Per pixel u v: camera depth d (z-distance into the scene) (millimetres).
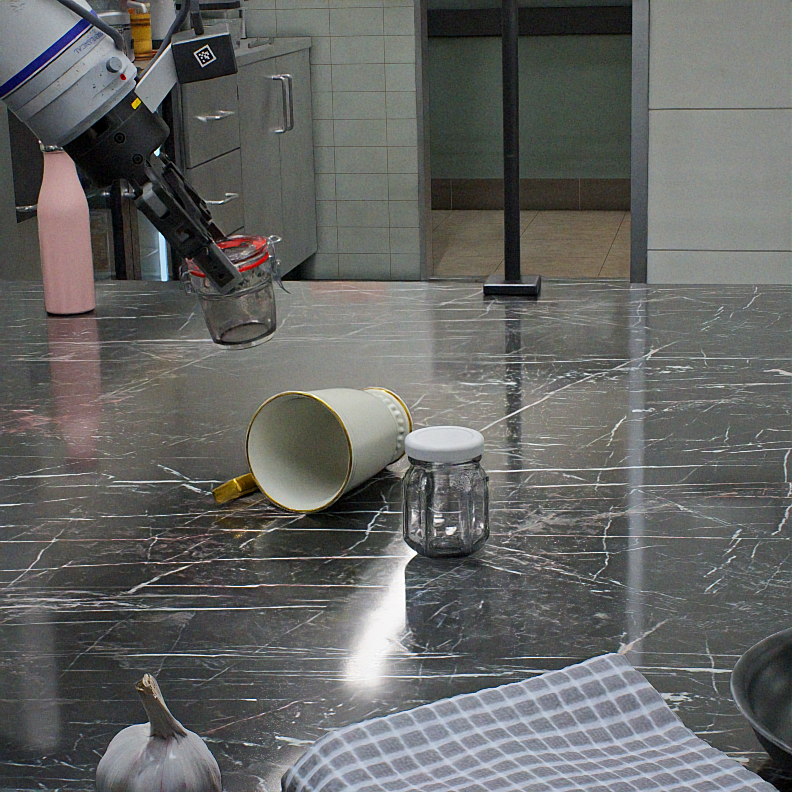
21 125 3708
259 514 1199
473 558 1103
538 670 933
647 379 1530
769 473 1257
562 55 7707
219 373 1594
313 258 6438
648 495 1216
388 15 6148
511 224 1903
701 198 2413
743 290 1893
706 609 1010
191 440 1382
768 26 2336
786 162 2378
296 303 1890
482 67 7792
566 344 1668
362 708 893
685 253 2438
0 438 1402
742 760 826
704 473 1261
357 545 1132
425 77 6241
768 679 854
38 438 1399
